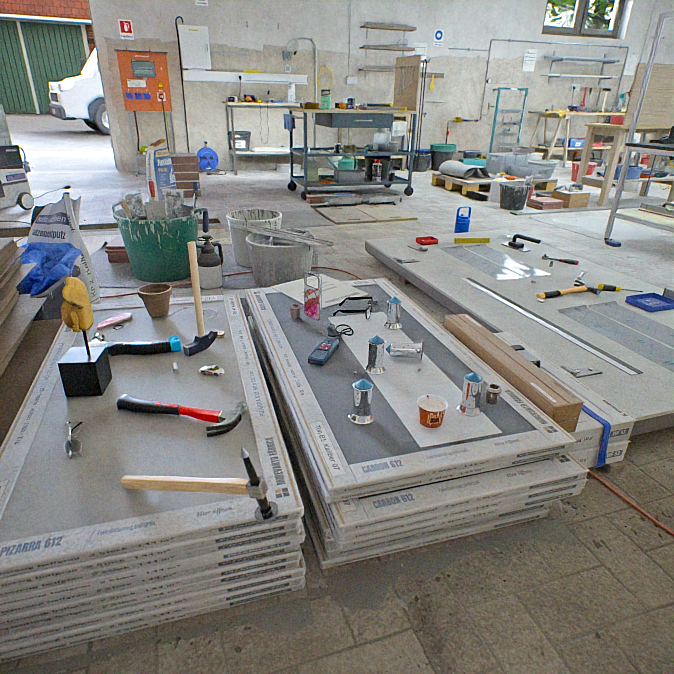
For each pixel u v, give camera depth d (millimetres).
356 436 1195
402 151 5550
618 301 2340
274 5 6403
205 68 6334
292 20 6537
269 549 1003
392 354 1535
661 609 1081
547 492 1158
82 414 1252
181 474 1063
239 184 5953
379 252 3076
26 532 918
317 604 1070
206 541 942
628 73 8456
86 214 4341
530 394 1387
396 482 1076
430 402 1245
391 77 7235
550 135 8473
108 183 5793
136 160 6525
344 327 1752
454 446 1161
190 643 990
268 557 1024
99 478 1048
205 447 1146
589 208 4973
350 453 1137
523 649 994
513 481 1133
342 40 6827
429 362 1534
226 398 1331
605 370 1738
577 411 1326
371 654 978
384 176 5615
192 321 1773
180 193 2983
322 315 1847
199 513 960
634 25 8144
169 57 6266
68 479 1044
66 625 948
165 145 4624
